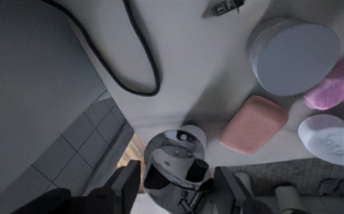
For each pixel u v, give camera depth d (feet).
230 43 0.555
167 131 0.432
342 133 0.544
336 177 4.297
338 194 4.461
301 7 0.432
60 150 1.850
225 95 0.683
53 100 0.731
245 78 0.615
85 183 2.062
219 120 0.768
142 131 0.953
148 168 0.344
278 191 5.017
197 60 0.626
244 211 0.184
